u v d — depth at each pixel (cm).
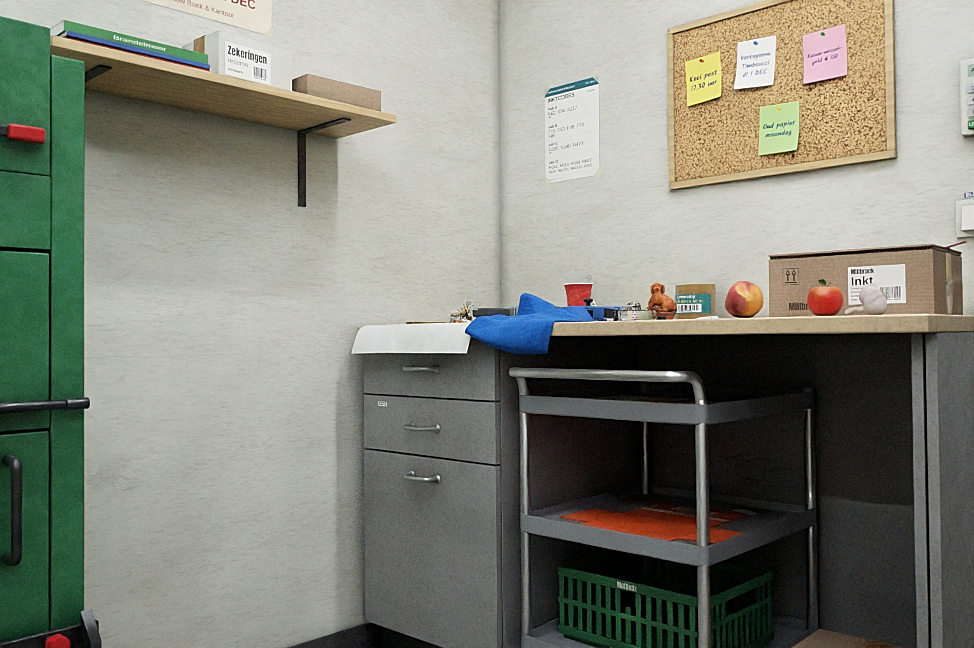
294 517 227.2
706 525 171.4
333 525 236.1
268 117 216.0
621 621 214.7
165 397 202.4
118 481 194.1
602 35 259.4
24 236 127.0
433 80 266.6
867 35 205.1
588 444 230.6
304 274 231.0
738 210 228.5
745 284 163.3
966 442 150.9
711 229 233.9
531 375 194.3
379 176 250.3
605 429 236.2
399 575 228.1
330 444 236.0
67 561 130.4
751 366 223.7
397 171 255.3
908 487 197.1
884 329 142.2
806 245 215.8
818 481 211.4
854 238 207.7
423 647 230.3
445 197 269.2
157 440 200.8
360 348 231.1
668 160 243.3
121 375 195.1
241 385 216.8
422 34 263.7
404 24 258.5
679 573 218.4
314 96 204.4
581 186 264.3
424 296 262.0
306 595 229.4
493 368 205.4
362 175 245.9
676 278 241.2
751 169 225.1
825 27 212.0
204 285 210.1
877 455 201.9
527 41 279.9
